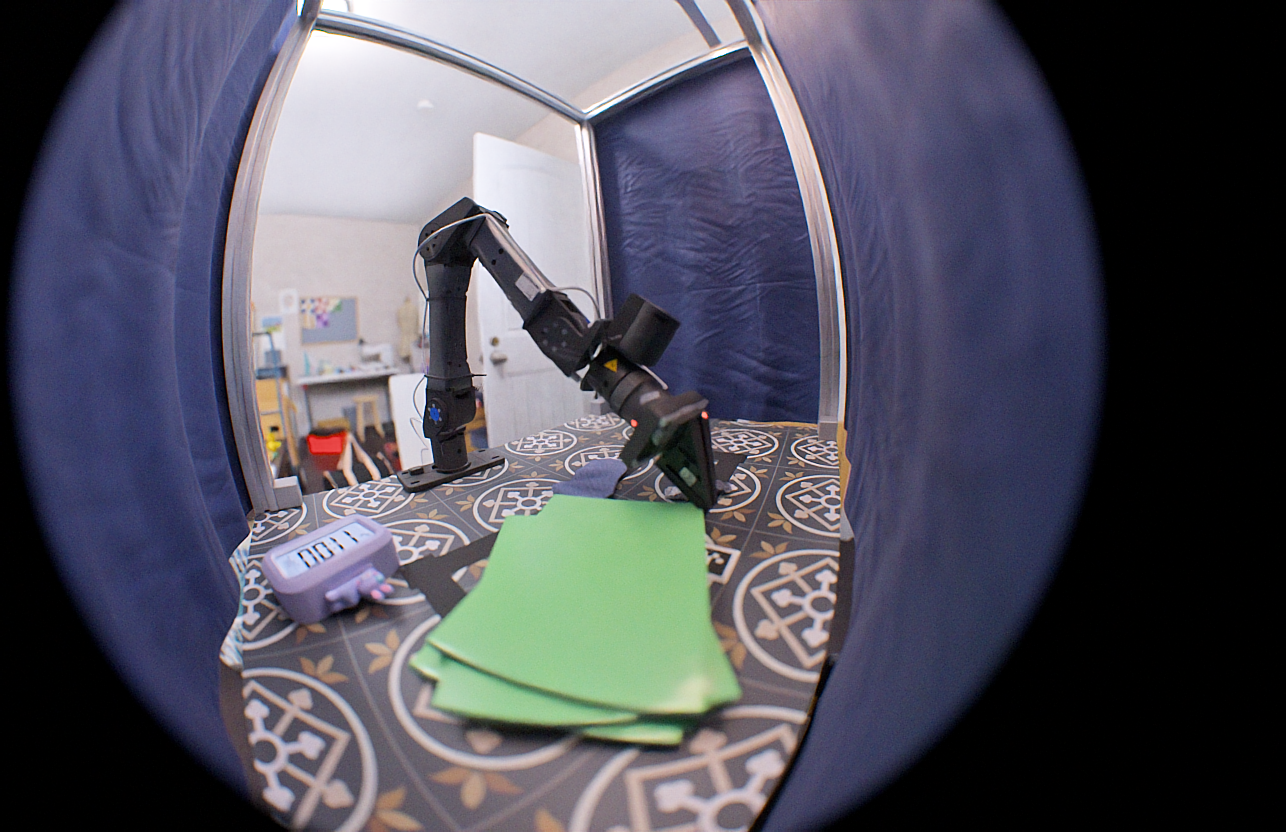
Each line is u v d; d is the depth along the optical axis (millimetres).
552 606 173
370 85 1447
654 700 89
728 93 560
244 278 292
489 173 1405
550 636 145
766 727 61
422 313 3678
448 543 297
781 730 54
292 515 300
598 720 85
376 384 3764
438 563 260
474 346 3103
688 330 715
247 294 299
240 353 289
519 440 661
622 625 149
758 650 121
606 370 353
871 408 204
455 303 469
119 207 53
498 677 116
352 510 345
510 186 1487
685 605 156
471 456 546
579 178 1788
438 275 452
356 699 90
